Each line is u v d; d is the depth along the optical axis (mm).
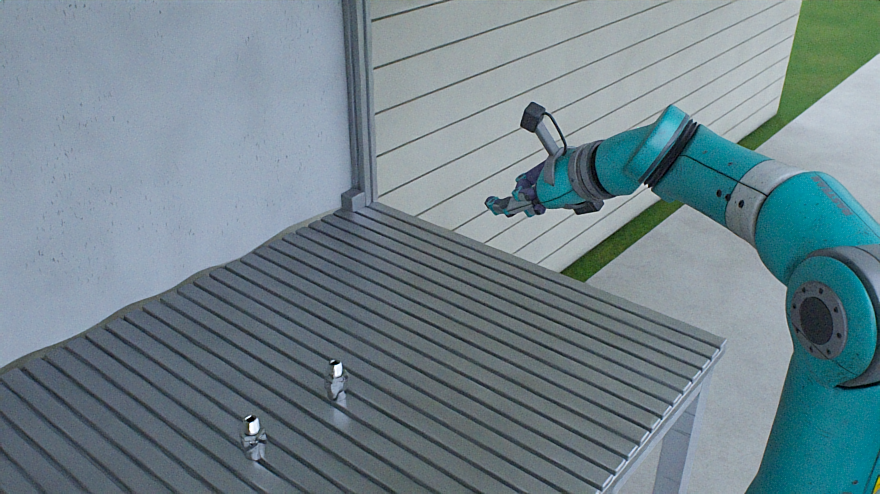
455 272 1554
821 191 549
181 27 1342
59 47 1202
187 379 1270
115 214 1368
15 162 1197
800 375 541
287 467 1108
